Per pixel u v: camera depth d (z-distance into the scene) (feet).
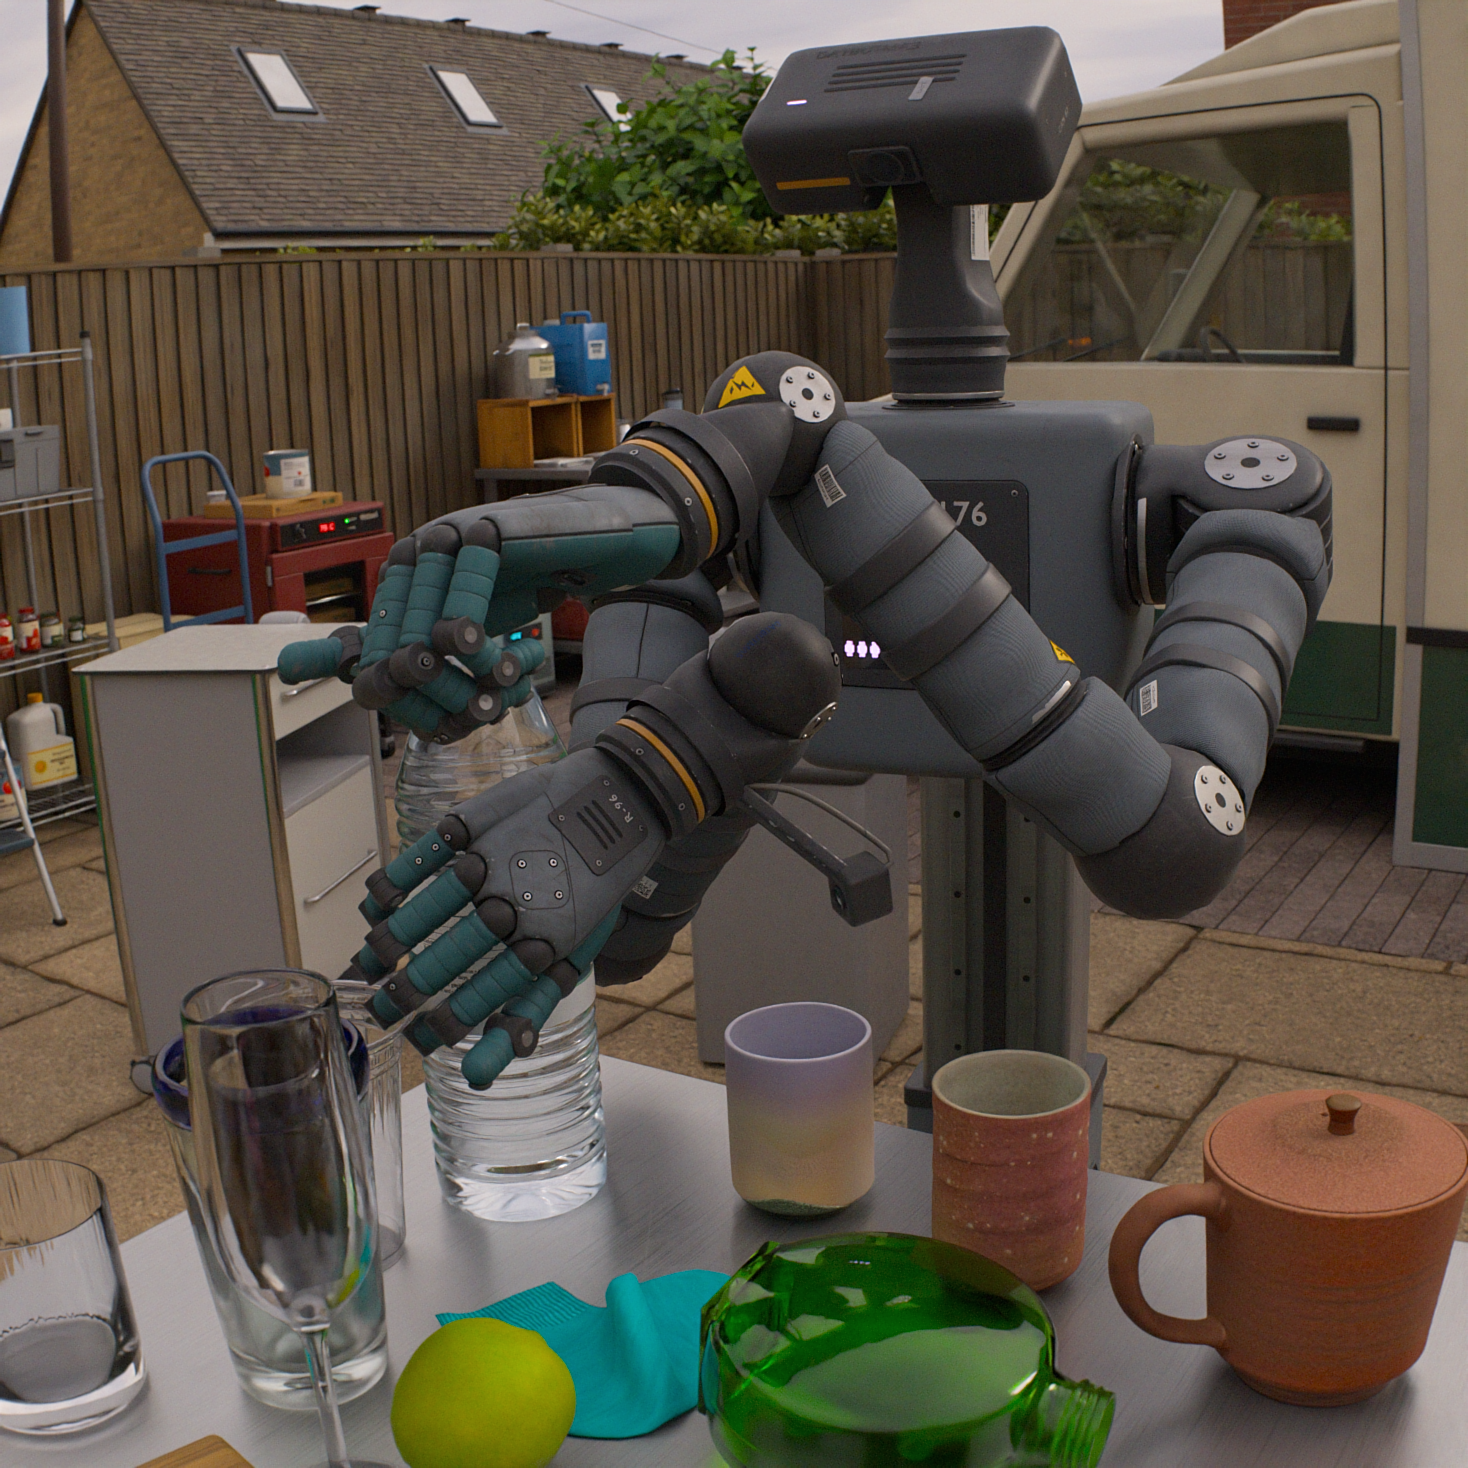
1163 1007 11.307
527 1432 1.868
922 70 2.955
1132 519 3.064
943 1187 2.327
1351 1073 10.092
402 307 20.874
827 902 10.168
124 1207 8.967
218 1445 1.830
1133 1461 1.950
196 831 9.869
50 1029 11.484
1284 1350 1.973
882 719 3.288
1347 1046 10.478
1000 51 2.908
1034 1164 2.250
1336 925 12.603
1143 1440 1.990
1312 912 12.950
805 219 32.608
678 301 25.933
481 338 22.240
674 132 36.857
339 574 18.763
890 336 3.231
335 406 20.116
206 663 9.730
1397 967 11.729
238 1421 2.078
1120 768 2.350
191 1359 2.219
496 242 36.734
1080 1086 2.356
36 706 16.130
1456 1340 2.124
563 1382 1.933
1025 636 2.328
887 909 2.509
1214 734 2.495
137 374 17.506
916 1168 2.748
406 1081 10.630
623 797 2.367
